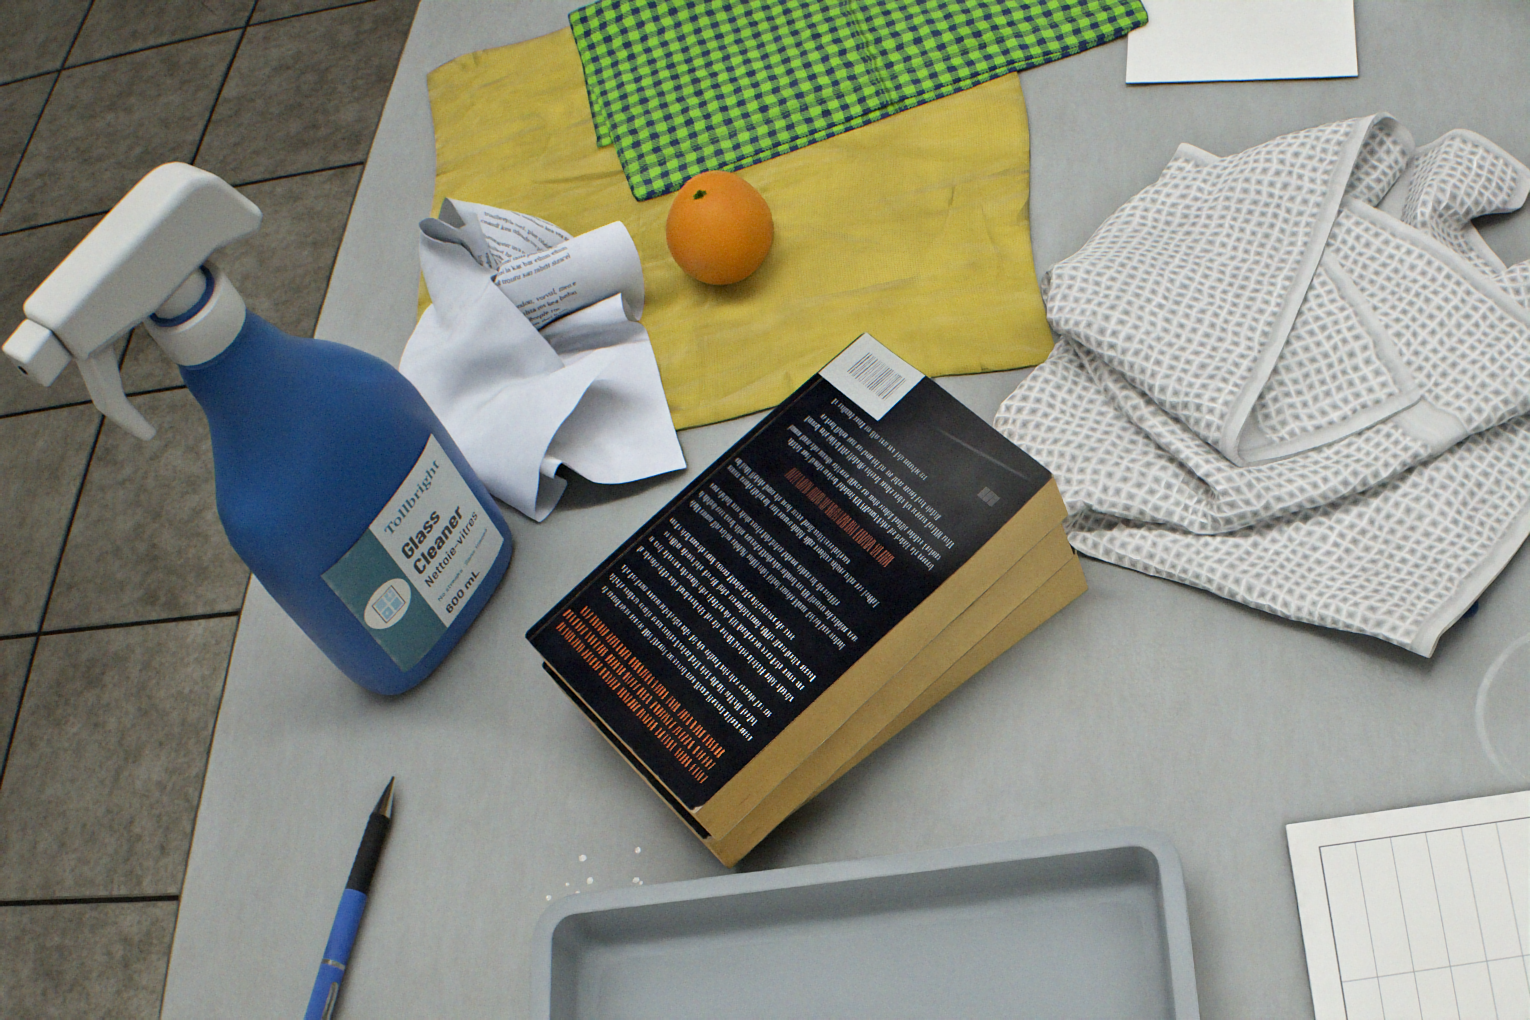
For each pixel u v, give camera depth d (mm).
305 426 623
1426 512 734
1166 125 843
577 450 783
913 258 820
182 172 540
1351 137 778
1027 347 792
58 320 513
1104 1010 665
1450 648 718
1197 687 720
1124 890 682
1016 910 683
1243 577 725
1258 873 686
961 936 681
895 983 676
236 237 565
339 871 719
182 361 575
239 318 579
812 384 710
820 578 676
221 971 705
